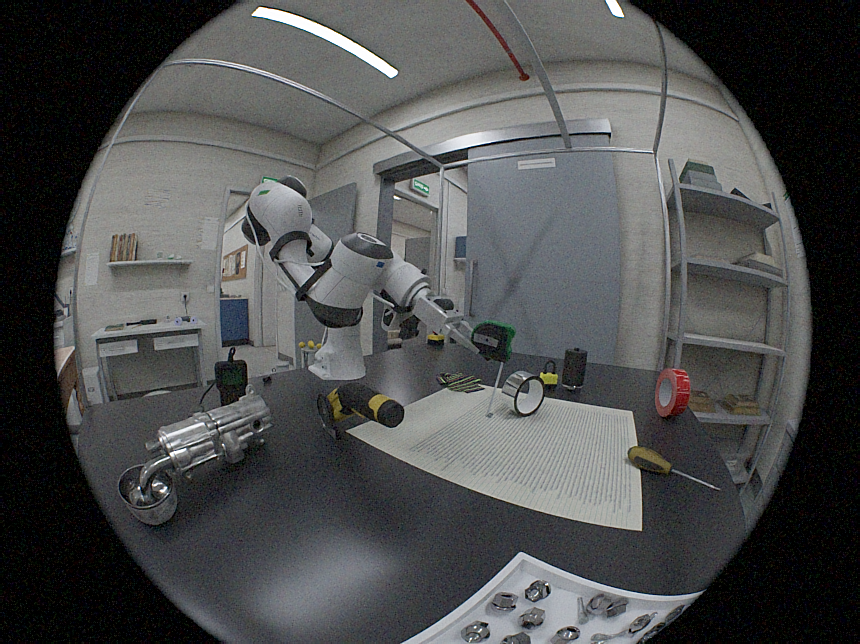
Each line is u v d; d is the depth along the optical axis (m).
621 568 0.170
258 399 0.411
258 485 0.311
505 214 1.699
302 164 2.800
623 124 1.190
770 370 0.712
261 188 0.502
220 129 1.817
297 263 0.514
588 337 1.474
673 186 0.875
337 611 0.145
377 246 0.467
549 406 0.691
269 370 3.170
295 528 0.249
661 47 0.212
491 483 0.380
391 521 0.292
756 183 0.595
